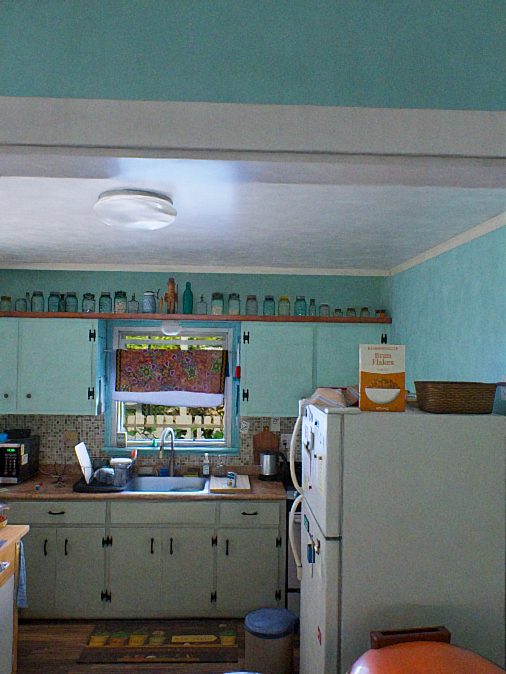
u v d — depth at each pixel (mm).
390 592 2277
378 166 826
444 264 3200
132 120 793
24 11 807
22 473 4064
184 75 814
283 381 4193
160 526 3849
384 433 2291
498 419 2310
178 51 814
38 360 4130
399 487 2288
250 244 3308
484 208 2403
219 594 3840
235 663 3352
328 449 2281
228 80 816
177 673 3240
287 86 819
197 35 816
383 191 2169
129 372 4349
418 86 826
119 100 794
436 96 827
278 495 3862
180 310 4496
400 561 2281
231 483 3958
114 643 3541
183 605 3829
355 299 4550
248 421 4490
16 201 2399
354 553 2275
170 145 795
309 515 2712
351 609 2270
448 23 830
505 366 2474
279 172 861
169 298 4209
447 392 2337
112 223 2322
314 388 4210
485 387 2338
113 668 3281
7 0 807
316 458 2522
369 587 2274
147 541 3830
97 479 4068
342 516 2283
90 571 3812
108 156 803
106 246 3442
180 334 4564
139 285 4489
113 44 811
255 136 799
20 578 3073
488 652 2286
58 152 800
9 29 806
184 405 4367
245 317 4179
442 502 2293
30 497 3793
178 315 4161
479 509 2298
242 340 4199
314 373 4213
